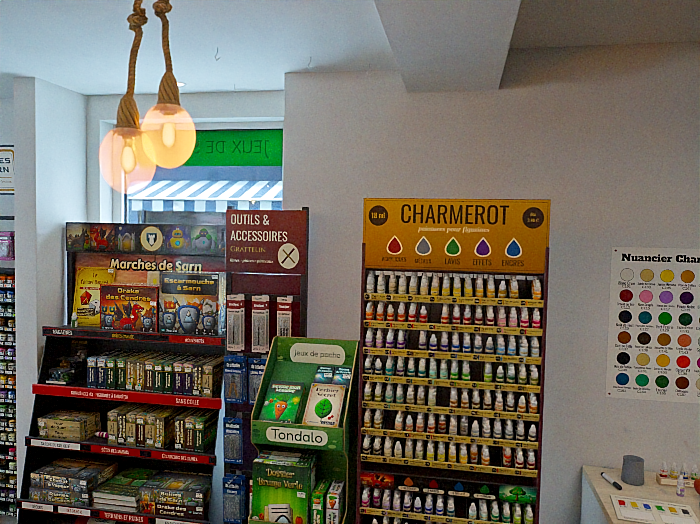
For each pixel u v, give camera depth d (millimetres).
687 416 2317
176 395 2587
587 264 2363
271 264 2441
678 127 2275
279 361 2213
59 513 2599
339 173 2541
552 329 2401
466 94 2423
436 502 1946
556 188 2372
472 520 1894
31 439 2678
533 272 1827
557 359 2402
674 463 2214
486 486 1869
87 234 2898
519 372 1868
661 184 2296
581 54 2331
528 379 1901
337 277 2564
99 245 2888
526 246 1828
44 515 2807
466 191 2441
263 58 2354
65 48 2276
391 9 1555
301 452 2060
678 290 2301
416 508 1925
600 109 2327
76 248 2913
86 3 1814
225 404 2521
